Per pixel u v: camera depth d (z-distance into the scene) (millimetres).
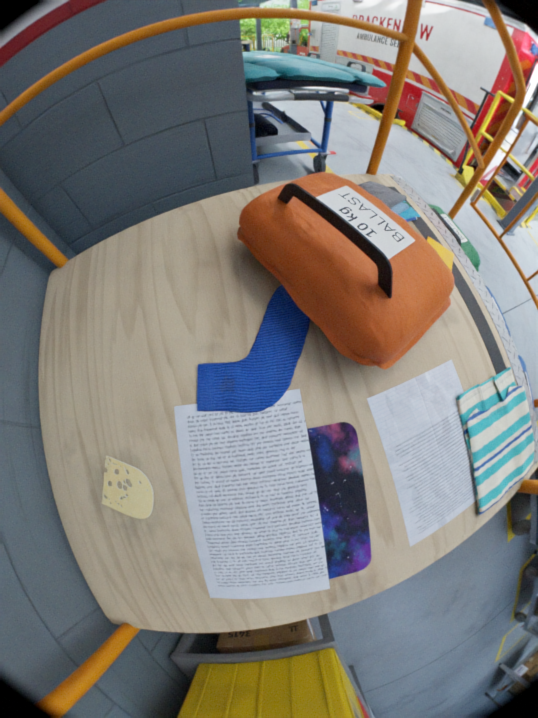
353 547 300
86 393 387
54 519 293
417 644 448
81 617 178
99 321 432
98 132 326
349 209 335
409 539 297
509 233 1179
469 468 325
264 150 1395
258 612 265
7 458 244
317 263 323
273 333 405
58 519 304
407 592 600
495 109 645
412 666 365
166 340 413
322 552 300
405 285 296
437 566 627
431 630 475
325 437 357
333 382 385
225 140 506
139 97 291
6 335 317
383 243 313
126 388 389
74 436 362
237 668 247
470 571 580
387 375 385
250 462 349
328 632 336
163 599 268
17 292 360
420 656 396
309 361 396
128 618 240
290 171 1291
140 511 323
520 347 908
